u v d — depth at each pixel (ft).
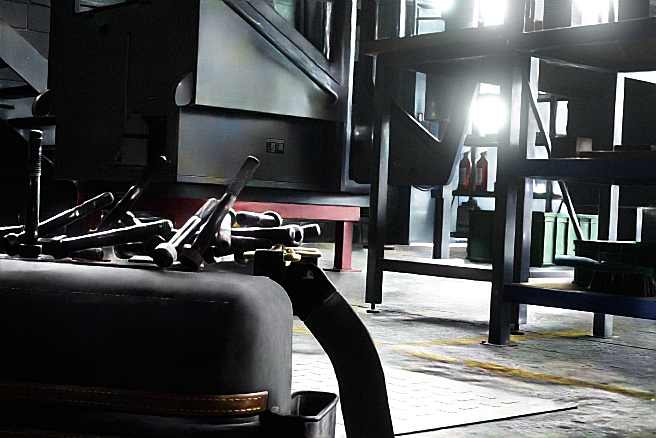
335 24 16.725
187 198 16.132
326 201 17.976
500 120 8.832
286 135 16.673
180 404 1.773
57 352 1.824
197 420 1.780
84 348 1.816
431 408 5.770
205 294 1.820
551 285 8.859
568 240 10.810
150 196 18.720
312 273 2.128
